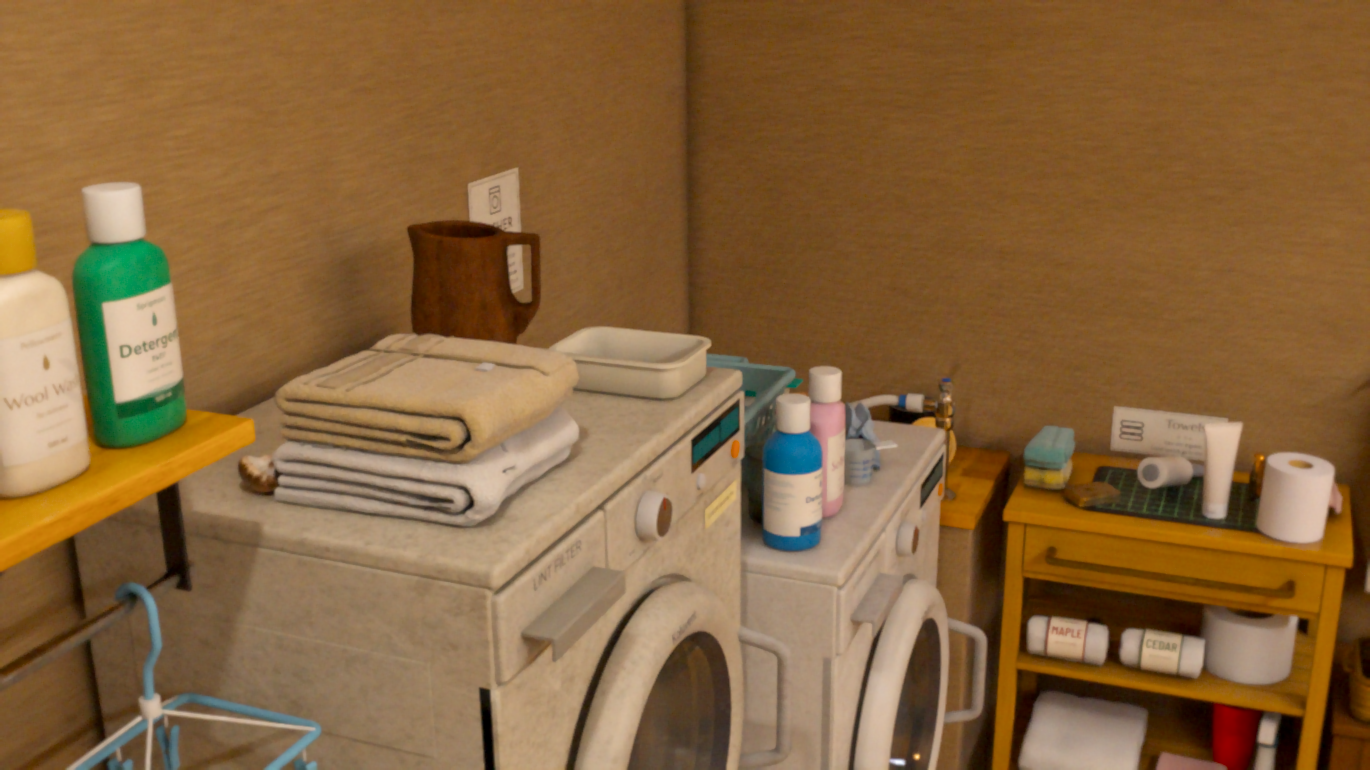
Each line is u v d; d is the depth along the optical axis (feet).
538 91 7.496
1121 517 8.002
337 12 5.861
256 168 5.505
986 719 9.645
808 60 8.950
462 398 4.397
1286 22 7.873
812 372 6.680
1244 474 8.581
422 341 4.955
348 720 4.520
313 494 4.577
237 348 5.518
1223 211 8.285
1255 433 8.576
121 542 4.681
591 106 8.080
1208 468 7.880
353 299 6.186
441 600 4.243
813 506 6.398
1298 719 8.827
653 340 5.892
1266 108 8.039
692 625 5.274
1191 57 8.111
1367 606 8.615
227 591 4.562
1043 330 8.883
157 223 5.046
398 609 4.316
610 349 5.979
